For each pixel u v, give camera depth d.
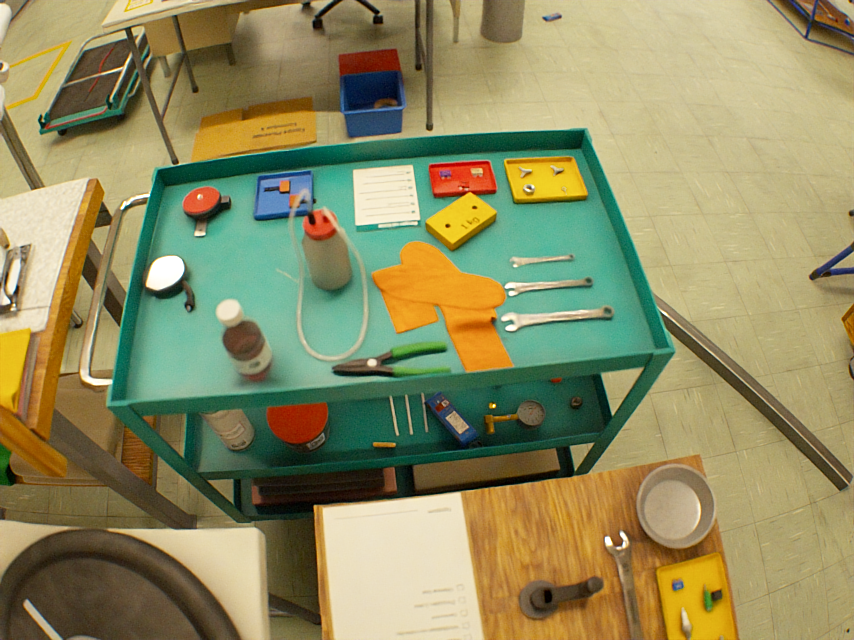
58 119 2.250
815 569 1.362
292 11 2.873
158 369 0.831
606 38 2.735
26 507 1.459
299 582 1.406
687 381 1.710
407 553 0.864
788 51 2.880
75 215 0.944
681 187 2.153
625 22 2.848
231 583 0.725
